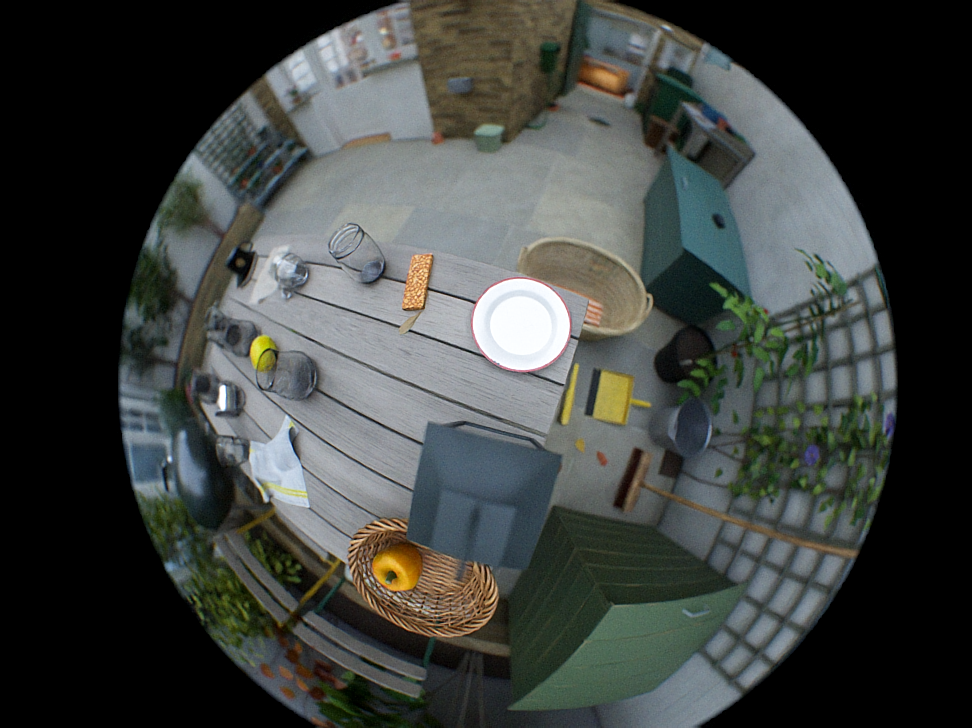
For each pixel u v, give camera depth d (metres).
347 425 0.386
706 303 0.915
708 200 0.750
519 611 0.757
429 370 0.401
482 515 0.156
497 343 0.403
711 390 1.043
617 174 1.373
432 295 0.417
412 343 0.406
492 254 1.231
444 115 1.140
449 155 1.363
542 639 0.473
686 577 0.469
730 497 0.663
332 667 0.296
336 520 0.360
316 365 0.398
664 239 0.918
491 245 1.239
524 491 0.185
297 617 0.439
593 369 1.160
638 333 1.191
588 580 0.487
